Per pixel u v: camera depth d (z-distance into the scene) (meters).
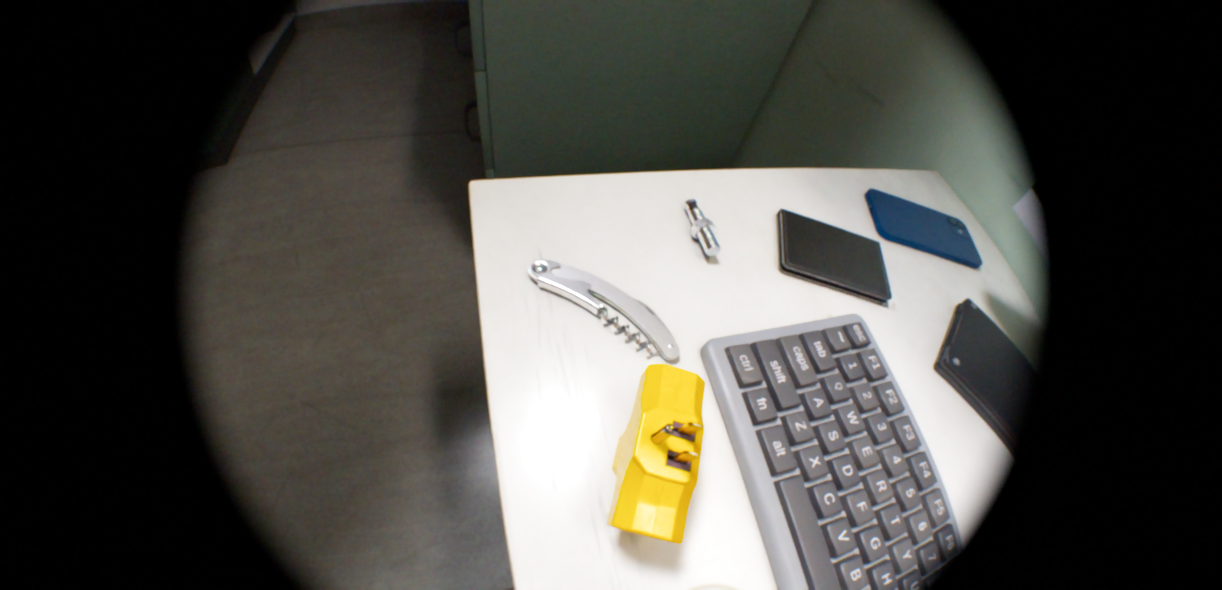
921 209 0.394
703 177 0.361
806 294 0.304
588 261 0.285
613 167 0.843
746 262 0.311
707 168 0.921
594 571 0.182
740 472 0.221
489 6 0.507
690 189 0.348
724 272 0.302
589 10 0.547
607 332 0.256
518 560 0.179
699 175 0.361
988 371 0.275
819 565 0.180
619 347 0.251
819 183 0.391
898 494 0.205
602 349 0.248
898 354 0.288
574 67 0.624
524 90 0.637
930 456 0.223
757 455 0.215
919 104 0.478
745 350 0.243
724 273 0.301
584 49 0.600
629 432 0.188
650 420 0.169
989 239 0.410
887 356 0.285
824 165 0.666
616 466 0.194
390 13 1.830
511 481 0.198
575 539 0.189
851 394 0.240
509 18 0.529
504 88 0.624
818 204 0.371
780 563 0.186
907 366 0.283
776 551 0.189
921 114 0.478
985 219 0.419
